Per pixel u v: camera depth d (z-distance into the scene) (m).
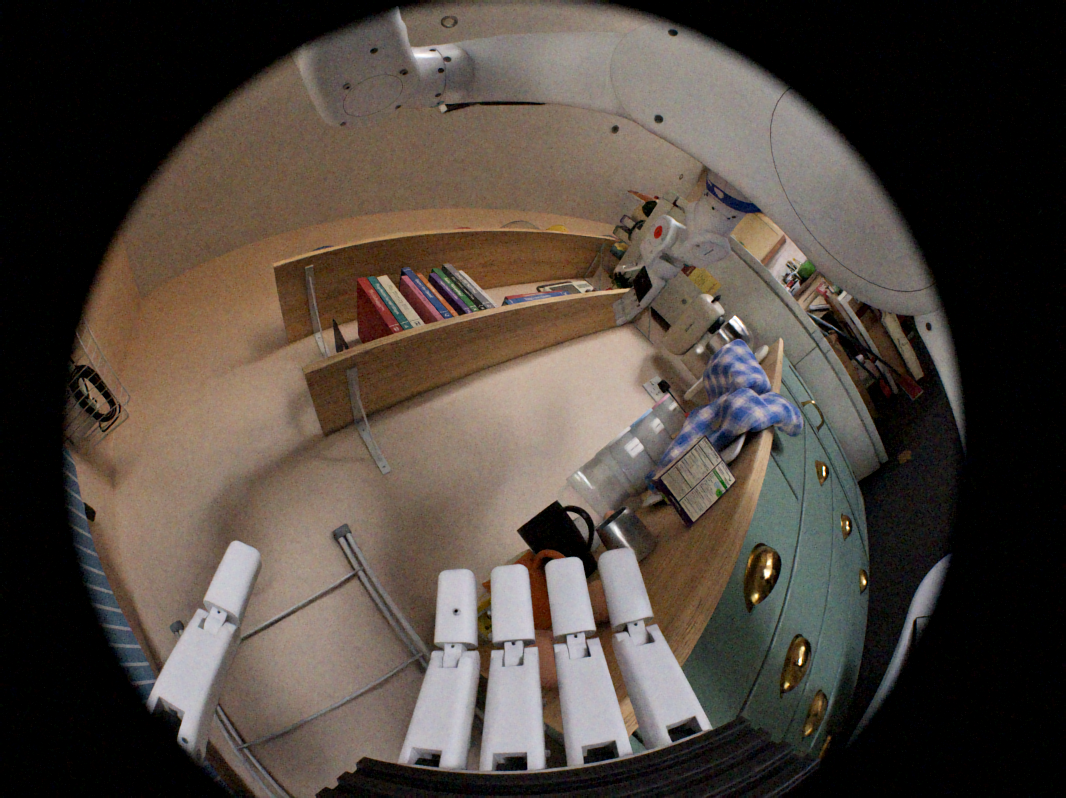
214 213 0.561
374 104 0.146
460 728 0.054
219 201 0.537
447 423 0.743
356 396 0.581
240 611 0.058
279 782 0.188
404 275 0.680
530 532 0.443
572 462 0.812
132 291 0.399
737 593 0.234
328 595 0.468
